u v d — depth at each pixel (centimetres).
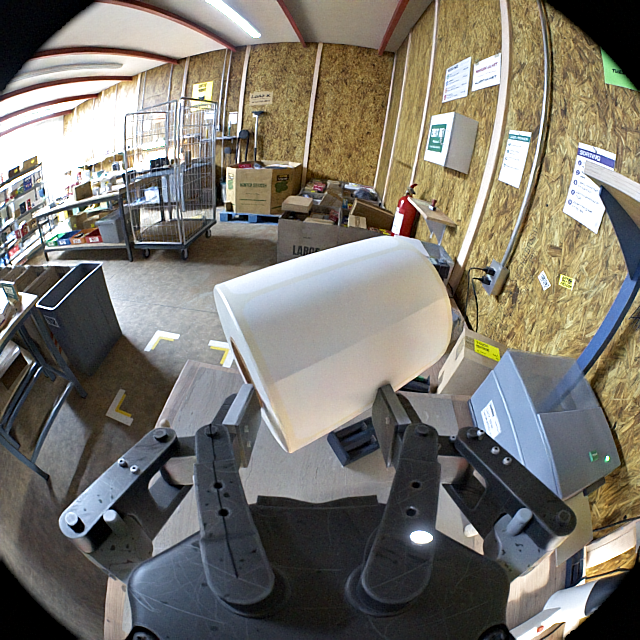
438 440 8.3
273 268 12.2
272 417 10.6
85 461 86.9
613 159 18.9
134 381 135.1
